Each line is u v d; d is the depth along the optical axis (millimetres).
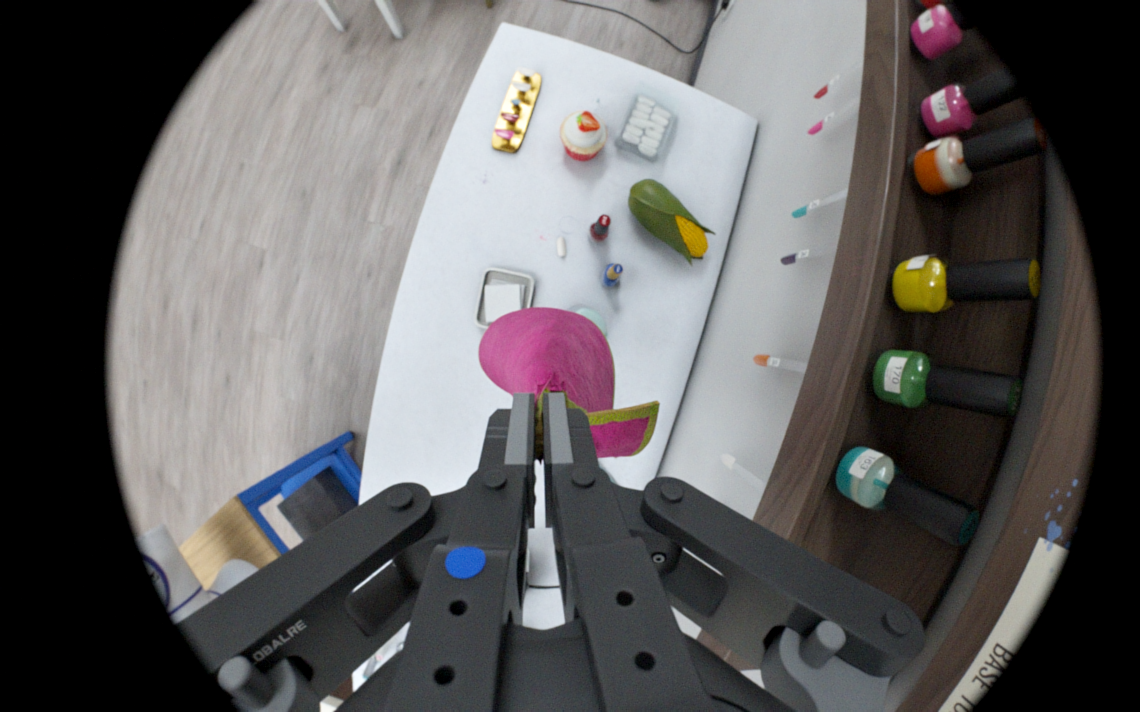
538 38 443
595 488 70
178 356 1035
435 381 484
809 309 315
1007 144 98
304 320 1135
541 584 546
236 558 615
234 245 1041
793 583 50
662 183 500
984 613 59
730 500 354
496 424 96
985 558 115
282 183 1051
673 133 493
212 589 514
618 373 523
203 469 1105
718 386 455
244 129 980
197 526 1117
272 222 1064
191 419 1074
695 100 491
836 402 145
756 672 228
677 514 65
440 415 490
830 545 174
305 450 1187
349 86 1045
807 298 321
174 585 397
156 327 996
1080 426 50
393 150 1116
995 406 97
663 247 511
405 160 1129
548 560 542
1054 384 59
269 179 1037
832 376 152
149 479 1044
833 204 306
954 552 125
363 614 54
